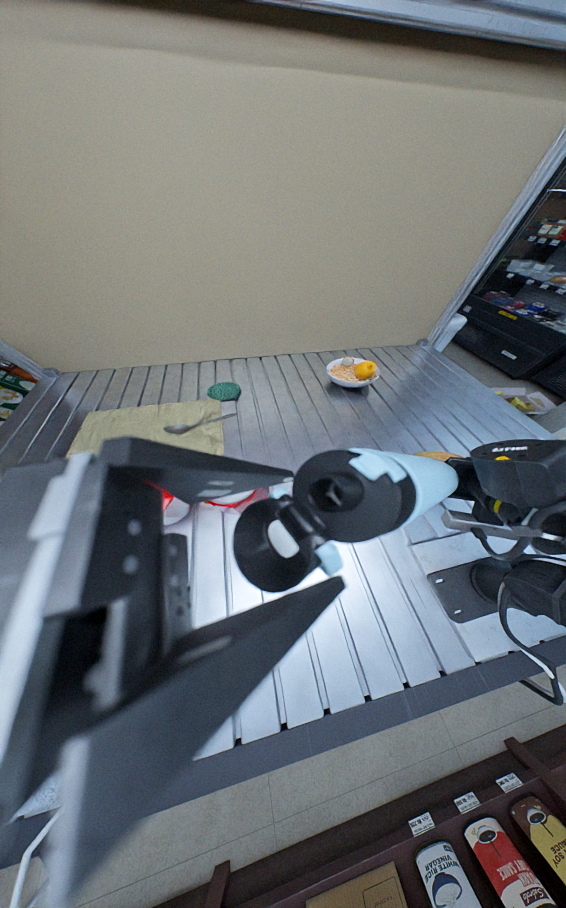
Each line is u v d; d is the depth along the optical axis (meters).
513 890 0.434
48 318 0.541
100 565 0.056
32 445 0.506
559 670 0.797
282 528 0.132
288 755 0.239
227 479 0.116
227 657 0.057
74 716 0.052
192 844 0.572
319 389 0.662
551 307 2.039
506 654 0.294
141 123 0.329
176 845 0.571
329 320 0.697
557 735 0.688
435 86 0.348
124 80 0.298
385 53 0.316
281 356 0.783
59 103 0.304
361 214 0.474
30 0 0.248
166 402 0.607
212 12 0.271
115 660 0.055
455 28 0.301
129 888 0.535
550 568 0.241
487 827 0.524
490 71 0.346
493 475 0.192
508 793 0.571
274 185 0.412
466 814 0.550
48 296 0.501
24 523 0.060
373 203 0.462
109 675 0.054
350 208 0.462
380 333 0.785
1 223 0.391
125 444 0.083
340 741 0.246
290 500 0.128
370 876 0.493
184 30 0.277
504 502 0.216
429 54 0.323
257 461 0.487
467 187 0.467
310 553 0.106
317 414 0.606
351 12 0.282
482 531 0.264
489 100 0.371
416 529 0.398
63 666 0.053
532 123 0.403
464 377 0.724
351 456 0.119
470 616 0.300
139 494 0.084
